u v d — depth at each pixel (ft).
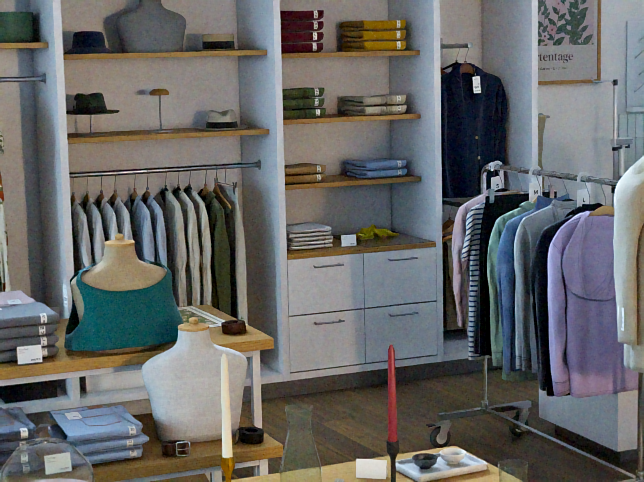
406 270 23.387
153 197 21.974
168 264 22.480
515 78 24.434
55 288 21.873
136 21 21.893
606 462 17.288
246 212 23.780
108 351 15.323
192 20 23.171
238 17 23.397
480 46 25.453
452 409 21.937
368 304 23.173
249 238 23.739
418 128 23.846
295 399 22.803
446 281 24.671
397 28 23.495
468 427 20.875
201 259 22.008
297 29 22.730
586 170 26.802
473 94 24.360
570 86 26.421
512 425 19.270
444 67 24.431
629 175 15.072
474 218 18.654
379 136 24.841
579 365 16.810
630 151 27.127
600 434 19.042
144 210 21.613
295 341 22.710
